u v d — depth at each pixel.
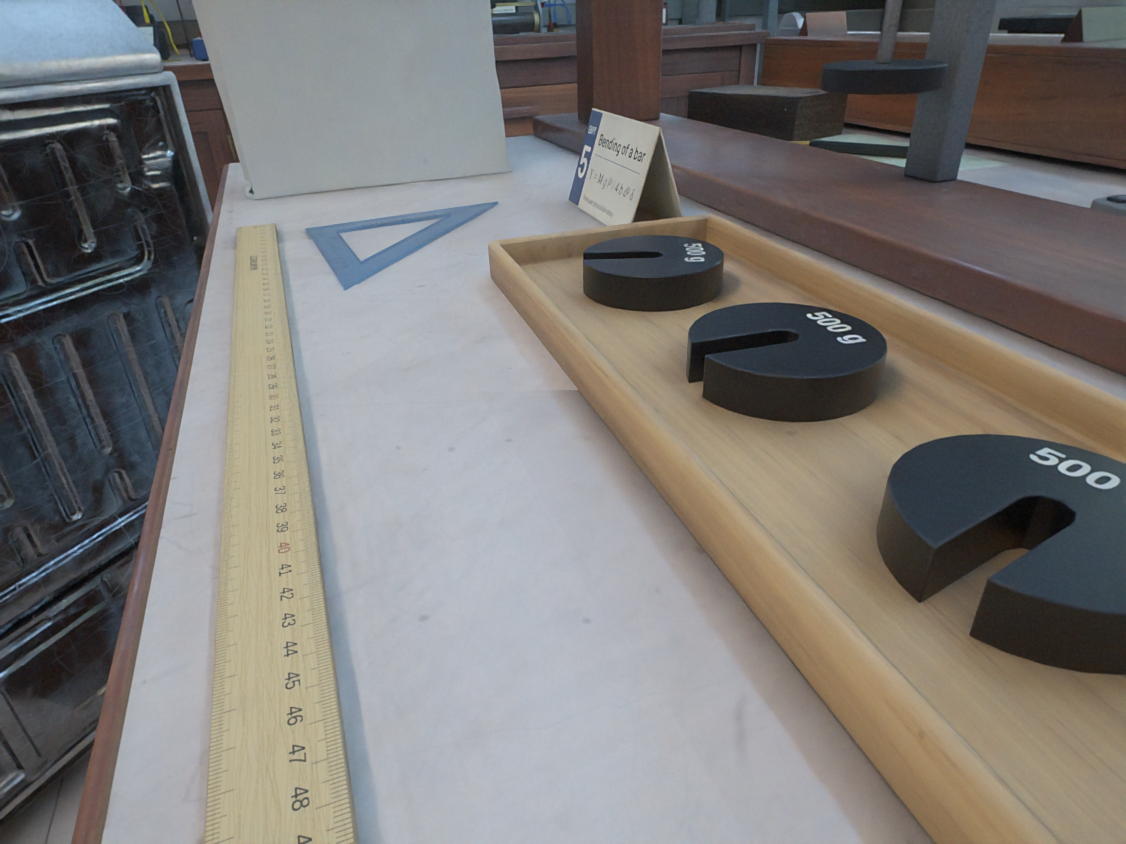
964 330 0.276
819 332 0.277
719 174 0.543
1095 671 0.156
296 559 0.200
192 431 0.277
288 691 0.160
